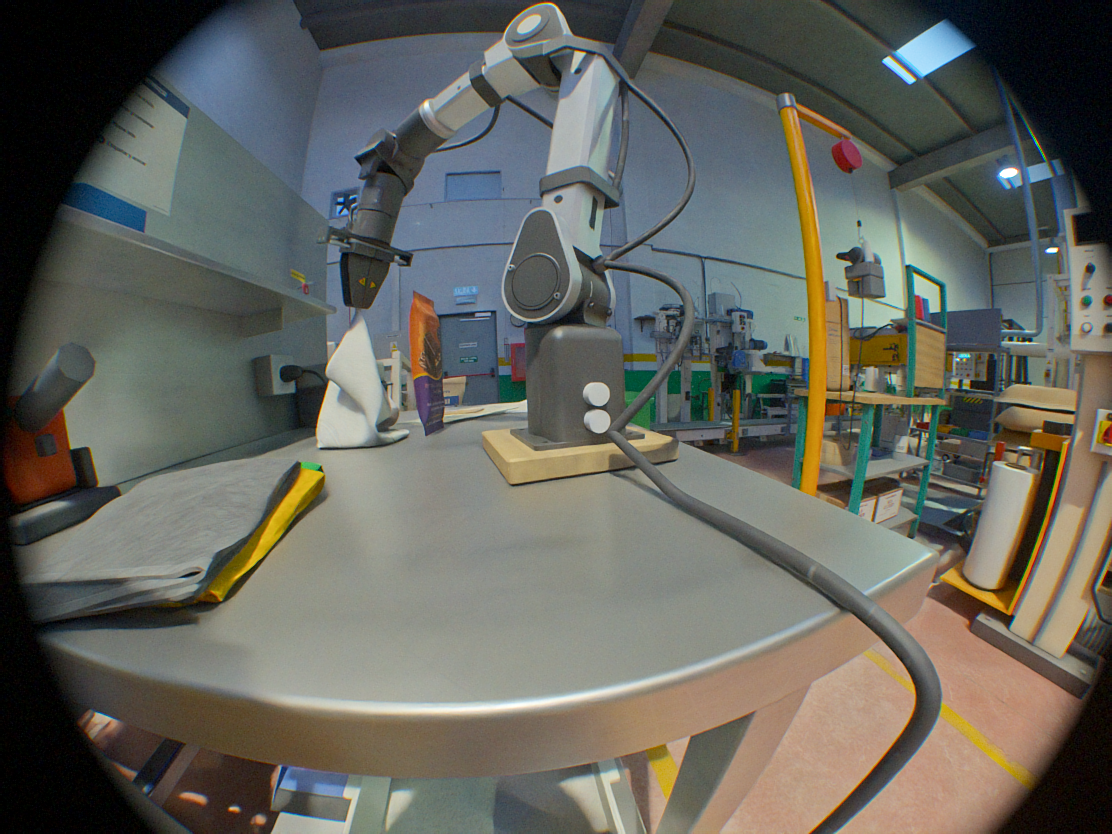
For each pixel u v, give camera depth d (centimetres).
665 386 427.1
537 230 22.0
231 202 35.5
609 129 22.4
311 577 10.4
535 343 25.5
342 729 5.4
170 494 10.9
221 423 41.5
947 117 330.8
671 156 510.0
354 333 37.0
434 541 14.1
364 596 9.7
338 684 6.0
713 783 13.3
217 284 29.2
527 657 7.7
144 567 6.6
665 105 479.5
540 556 12.9
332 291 457.0
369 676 6.5
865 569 9.5
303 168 382.4
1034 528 64.3
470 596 10.3
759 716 11.5
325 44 285.6
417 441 39.8
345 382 35.9
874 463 137.2
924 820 27.7
